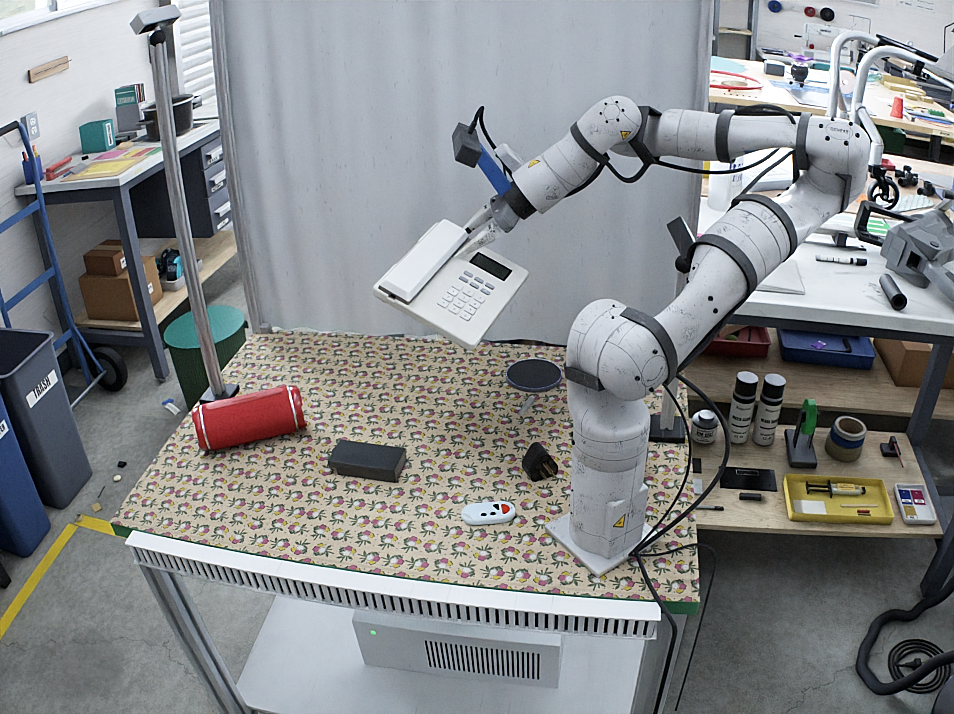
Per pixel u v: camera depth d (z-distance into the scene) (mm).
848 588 1893
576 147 1013
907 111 3423
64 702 1463
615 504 895
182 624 1107
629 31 1101
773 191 1967
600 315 812
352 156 1258
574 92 1167
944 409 2232
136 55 2966
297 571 927
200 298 1156
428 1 1097
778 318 1452
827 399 2287
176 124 2638
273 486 1066
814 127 893
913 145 6354
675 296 1053
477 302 1035
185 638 1145
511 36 1127
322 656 1450
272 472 1093
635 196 1251
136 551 954
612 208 1262
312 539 976
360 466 1076
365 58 1166
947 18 5588
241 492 1051
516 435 1183
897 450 1980
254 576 933
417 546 973
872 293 1433
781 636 1769
